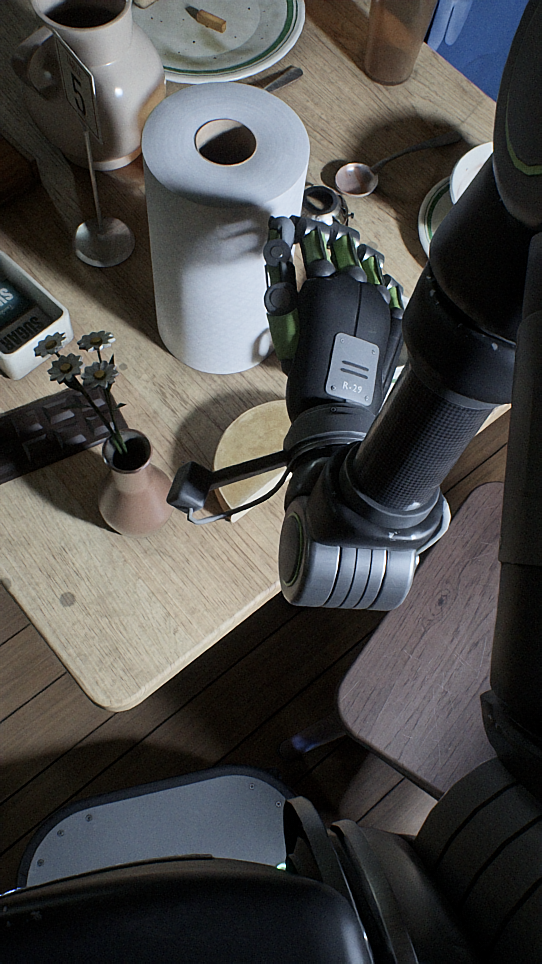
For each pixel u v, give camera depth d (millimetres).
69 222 867
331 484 435
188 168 611
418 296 338
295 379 522
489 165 284
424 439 379
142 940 176
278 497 765
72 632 704
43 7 780
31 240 855
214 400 799
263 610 1493
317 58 985
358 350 526
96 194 794
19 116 917
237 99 641
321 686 1448
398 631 1023
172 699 1421
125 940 176
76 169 895
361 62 988
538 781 233
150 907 179
